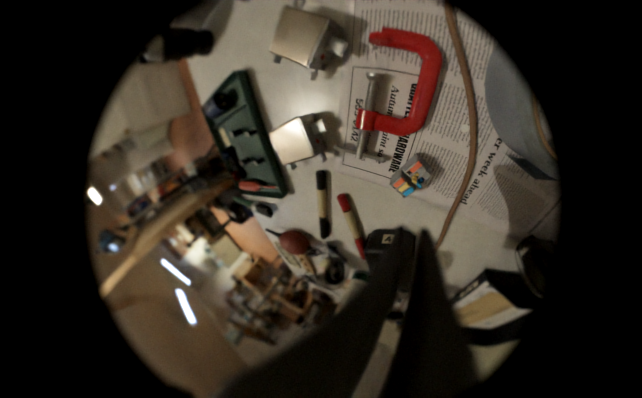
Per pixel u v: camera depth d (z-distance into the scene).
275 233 0.322
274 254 3.073
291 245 0.278
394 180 0.128
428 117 0.095
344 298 0.257
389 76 0.090
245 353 2.167
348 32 0.077
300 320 2.047
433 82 0.071
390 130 0.109
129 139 1.452
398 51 0.073
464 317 0.212
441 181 0.120
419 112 0.090
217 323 2.785
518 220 0.085
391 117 0.103
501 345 0.143
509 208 0.088
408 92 0.091
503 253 0.112
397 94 0.096
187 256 3.578
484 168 0.089
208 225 1.798
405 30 0.055
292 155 0.155
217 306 3.241
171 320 1.415
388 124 0.107
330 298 0.530
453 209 0.123
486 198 0.100
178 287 2.798
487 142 0.077
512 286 0.097
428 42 0.053
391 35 0.060
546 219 0.060
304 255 0.353
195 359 1.072
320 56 0.088
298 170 0.205
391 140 0.124
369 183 0.165
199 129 1.606
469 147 0.089
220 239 4.207
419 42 0.056
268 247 2.968
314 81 0.119
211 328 2.381
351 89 0.111
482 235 0.121
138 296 1.098
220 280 4.059
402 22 0.055
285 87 0.135
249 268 3.564
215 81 0.164
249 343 2.372
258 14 0.080
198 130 1.636
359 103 0.116
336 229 0.246
